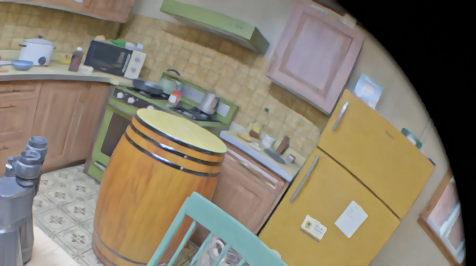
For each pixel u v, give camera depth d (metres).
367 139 1.126
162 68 2.328
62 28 1.908
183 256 2.189
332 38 1.151
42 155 0.472
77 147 2.399
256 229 1.969
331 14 1.202
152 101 1.892
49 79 1.667
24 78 1.478
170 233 1.011
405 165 1.018
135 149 1.363
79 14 1.891
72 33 2.022
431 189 1.295
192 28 1.966
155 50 2.270
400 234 1.623
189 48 2.086
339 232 1.452
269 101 1.931
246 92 2.009
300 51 1.353
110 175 1.520
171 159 1.304
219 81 2.096
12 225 0.457
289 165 1.829
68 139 2.245
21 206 0.451
